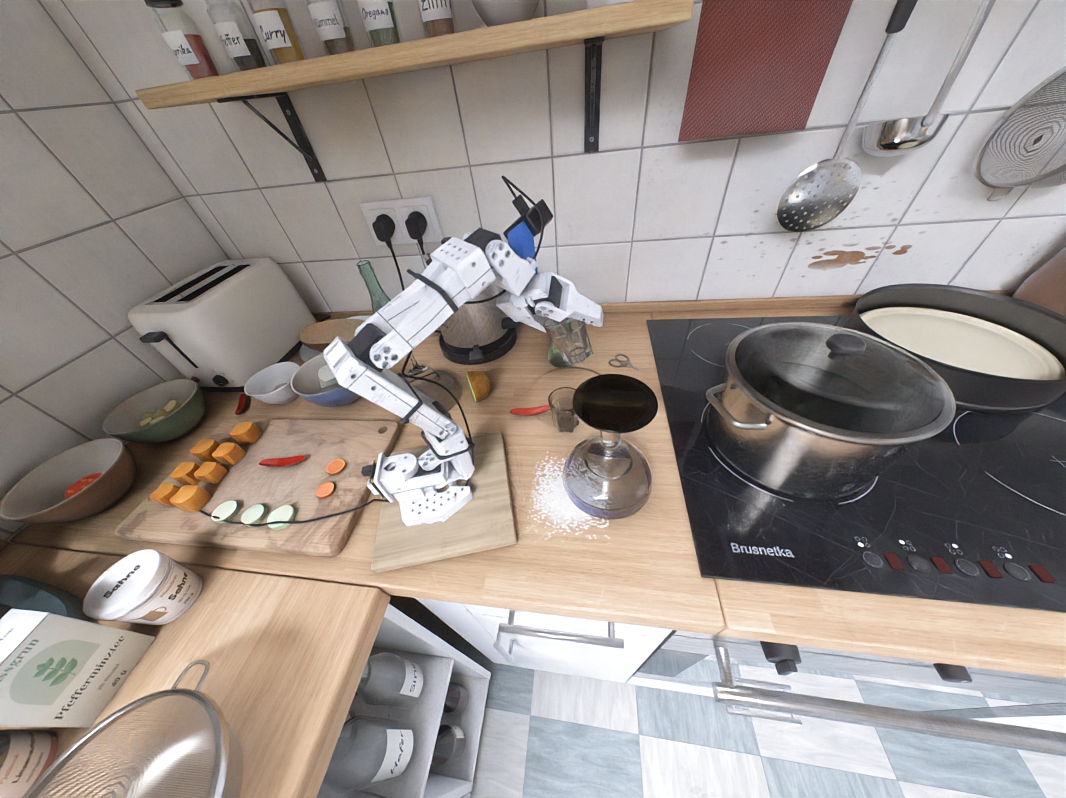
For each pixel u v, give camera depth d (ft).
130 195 2.046
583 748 2.979
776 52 1.353
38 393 1.714
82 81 1.844
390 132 1.906
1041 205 1.765
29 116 1.672
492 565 1.299
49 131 1.735
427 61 1.296
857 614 1.070
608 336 2.288
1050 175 1.608
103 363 1.943
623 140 1.797
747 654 1.589
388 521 1.429
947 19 1.383
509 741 3.061
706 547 1.249
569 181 1.964
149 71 1.850
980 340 1.780
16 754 0.952
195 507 1.540
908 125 1.437
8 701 0.923
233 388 2.223
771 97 1.446
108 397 1.966
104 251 1.940
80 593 1.399
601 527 1.356
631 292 2.399
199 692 0.926
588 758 2.933
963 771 2.664
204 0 1.624
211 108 1.935
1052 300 1.789
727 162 1.807
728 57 1.379
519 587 1.234
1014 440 1.417
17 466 1.654
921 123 1.420
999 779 2.618
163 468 1.859
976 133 1.607
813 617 1.077
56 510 1.483
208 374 2.152
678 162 1.834
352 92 1.801
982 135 1.609
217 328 1.996
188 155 2.131
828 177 1.613
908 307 2.002
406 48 1.277
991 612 1.038
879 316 2.015
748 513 1.321
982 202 1.788
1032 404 1.472
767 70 1.391
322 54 1.708
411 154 1.970
